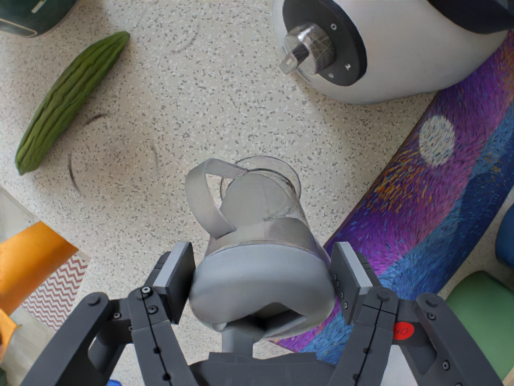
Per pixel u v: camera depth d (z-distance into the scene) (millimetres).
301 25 135
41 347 1399
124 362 311
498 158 270
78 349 58
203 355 313
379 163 260
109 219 252
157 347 59
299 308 105
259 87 231
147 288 85
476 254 312
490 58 232
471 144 261
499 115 253
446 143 258
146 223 257
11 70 194
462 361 51
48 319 1319
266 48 221
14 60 192
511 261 275
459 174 270
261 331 123
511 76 239
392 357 313
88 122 223
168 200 252
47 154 227
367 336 61
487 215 292
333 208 269
